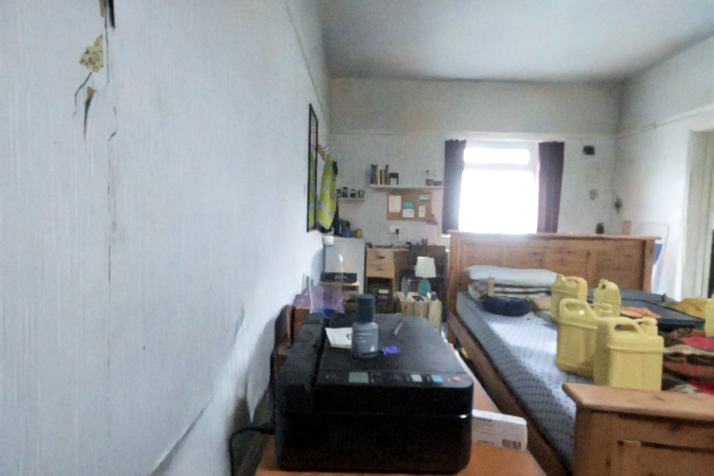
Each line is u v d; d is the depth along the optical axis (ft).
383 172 13.885
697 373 4.354
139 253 2.123
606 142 14.210
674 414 2.922
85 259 1.713
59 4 1.546
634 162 13.260
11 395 1.384
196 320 2.900
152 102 2.213
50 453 1.570
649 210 12.518
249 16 4.020
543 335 5.982
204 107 2.932
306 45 7.470
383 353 2.002
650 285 9.228
